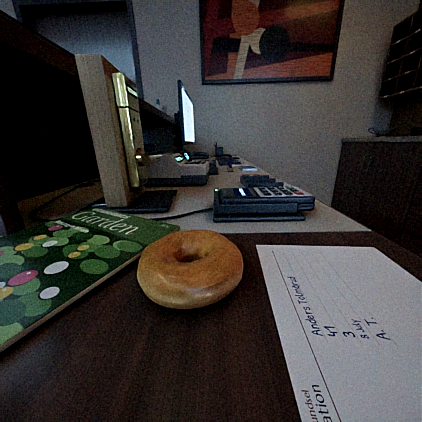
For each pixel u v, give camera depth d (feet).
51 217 1.251
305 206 1.128
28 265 0.678
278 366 0.388
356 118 6.126
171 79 5.872
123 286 0.620
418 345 0.419
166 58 5.703
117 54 5.940
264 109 6.089
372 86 5.841
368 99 5.952
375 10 5.271
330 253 0.764
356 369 0.378
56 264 0.679
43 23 5.725
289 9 5.260
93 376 0.379
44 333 0.470
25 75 1.365
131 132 1.234
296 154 6.506
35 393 0.356
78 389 0.360
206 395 0.346
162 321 0.493
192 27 5.458
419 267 0.671
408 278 0.618
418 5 5.222
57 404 0.340
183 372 0.382
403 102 5.697
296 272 0.661
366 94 5.910
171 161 1.987
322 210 1.240
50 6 5.410
